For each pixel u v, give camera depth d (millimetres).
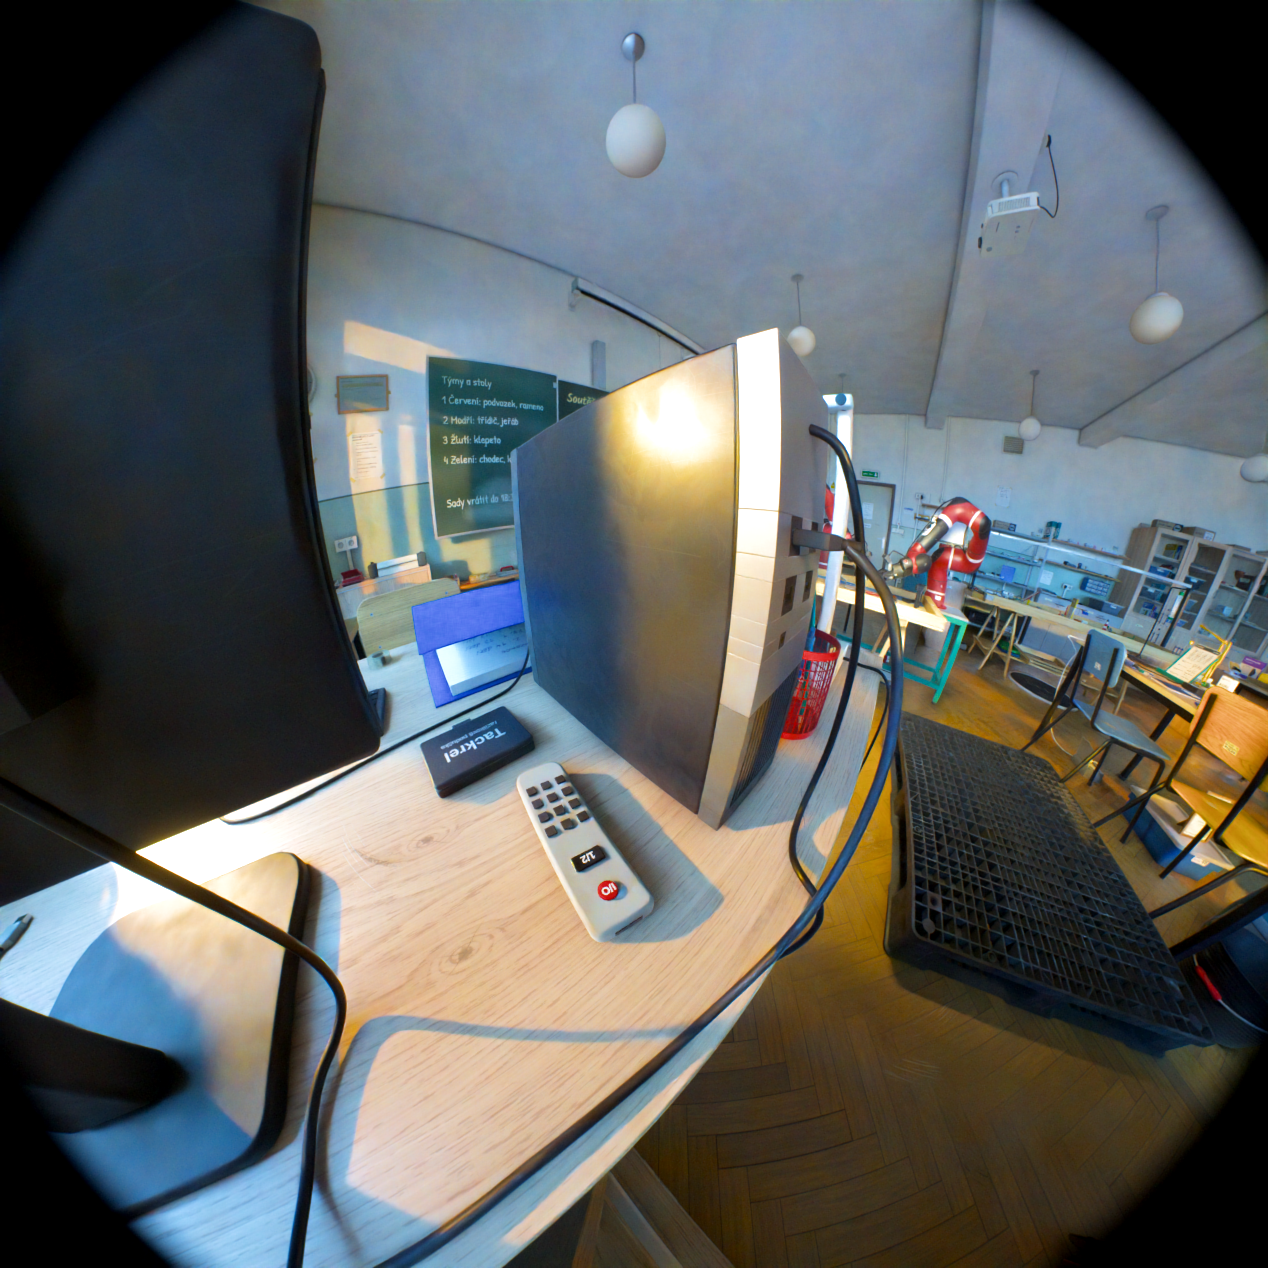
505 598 521
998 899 344
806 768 244
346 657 84
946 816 629
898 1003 311
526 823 205
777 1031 350
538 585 300
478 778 240
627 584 193
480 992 93
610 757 276
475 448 1534
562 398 1840
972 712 1263
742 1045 339
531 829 200
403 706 339
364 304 770
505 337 1426
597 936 122
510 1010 88
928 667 1508
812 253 972
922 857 534
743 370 91
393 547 1520
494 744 264
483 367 1330
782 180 533
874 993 354
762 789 229
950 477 2697
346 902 115
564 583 256
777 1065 285
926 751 909
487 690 383
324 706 76
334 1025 51
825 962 465
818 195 554
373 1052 51
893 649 97
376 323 873
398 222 600
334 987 62
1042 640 1914
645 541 169
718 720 165
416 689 380
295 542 57
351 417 1039
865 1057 242
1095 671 442
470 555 1924
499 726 289
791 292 1423
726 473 117
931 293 854
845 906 587
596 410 163
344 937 95
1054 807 444
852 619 3052
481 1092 51
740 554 126
